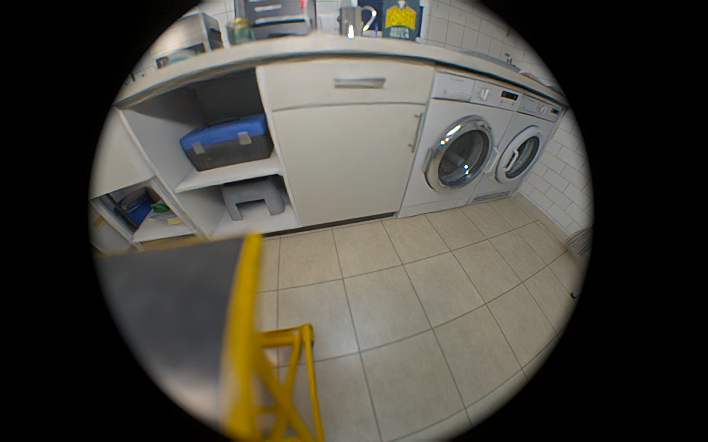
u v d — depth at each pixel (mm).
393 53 405
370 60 440
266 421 376
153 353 94
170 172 581
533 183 1021
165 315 121
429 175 805
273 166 680
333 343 586
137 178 494
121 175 458
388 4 402
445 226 1015
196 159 640
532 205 1051
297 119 531
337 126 576
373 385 473
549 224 921
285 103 486
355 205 881
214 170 691
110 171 427
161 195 602
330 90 487
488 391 392
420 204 1009
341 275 804
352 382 483
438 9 655
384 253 890
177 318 122
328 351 564
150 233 769
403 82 502
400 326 622
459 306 655
